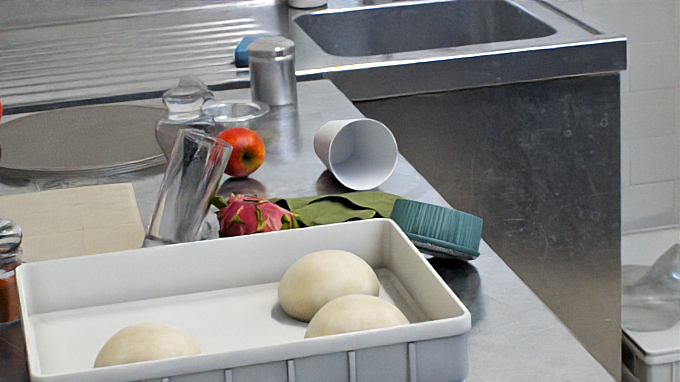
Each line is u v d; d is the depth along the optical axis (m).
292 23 3.081
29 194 2.173
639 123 3.553
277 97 2.542
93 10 3.199
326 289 1.695
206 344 1.675
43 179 2.255
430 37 3.235
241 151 2.186
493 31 3.237
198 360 1.499
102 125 2.450
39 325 1.744
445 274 1.849
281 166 2.257
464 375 1.570
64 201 2.141
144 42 2.988
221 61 2.833
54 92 2.698
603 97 2.870
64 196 2.157
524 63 2.795
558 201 2.907
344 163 2.245
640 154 3.575
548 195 2.900
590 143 2.890
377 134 2.181
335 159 2.247
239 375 1.516
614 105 2.879
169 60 2.848
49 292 1.757
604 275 2.969
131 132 2.409
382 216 2.027
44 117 2.511
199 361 1.500
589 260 2.954
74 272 1.758
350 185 2.147
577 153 2.889
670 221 3.638
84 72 2.814
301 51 2.870
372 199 2.095
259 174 2.228
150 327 1.572
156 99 2.621
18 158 2.314
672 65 3.532
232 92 2.637
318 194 2.136
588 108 2.870
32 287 1.751
